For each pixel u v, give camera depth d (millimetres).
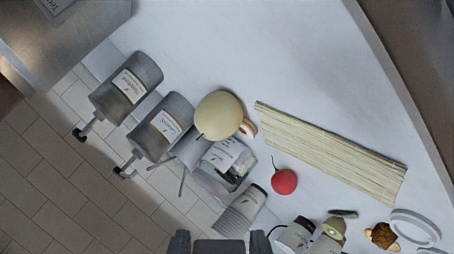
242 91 518
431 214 407
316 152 489
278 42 365
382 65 288
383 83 301
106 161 783
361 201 526
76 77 748
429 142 329
